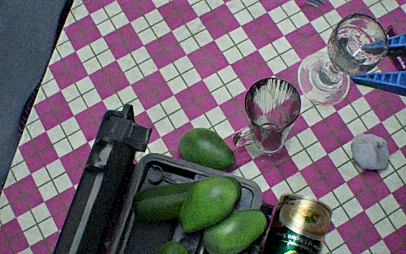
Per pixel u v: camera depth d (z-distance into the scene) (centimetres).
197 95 104.3
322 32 107.0
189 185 89.7
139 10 110.3
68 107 104.9
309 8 108.7
